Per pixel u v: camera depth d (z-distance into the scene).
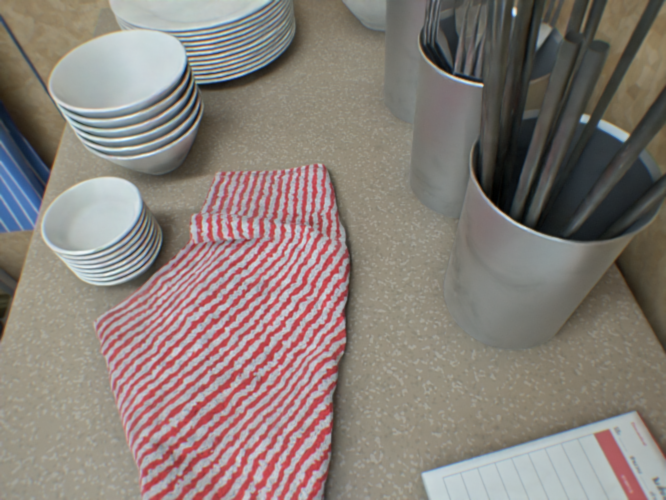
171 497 0.267
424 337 0.353
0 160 0.764
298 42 0.585
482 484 0.288
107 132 0.378
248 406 0.319
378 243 0.405
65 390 0.343
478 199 0.259
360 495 0.295
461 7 0.351
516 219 0.242
